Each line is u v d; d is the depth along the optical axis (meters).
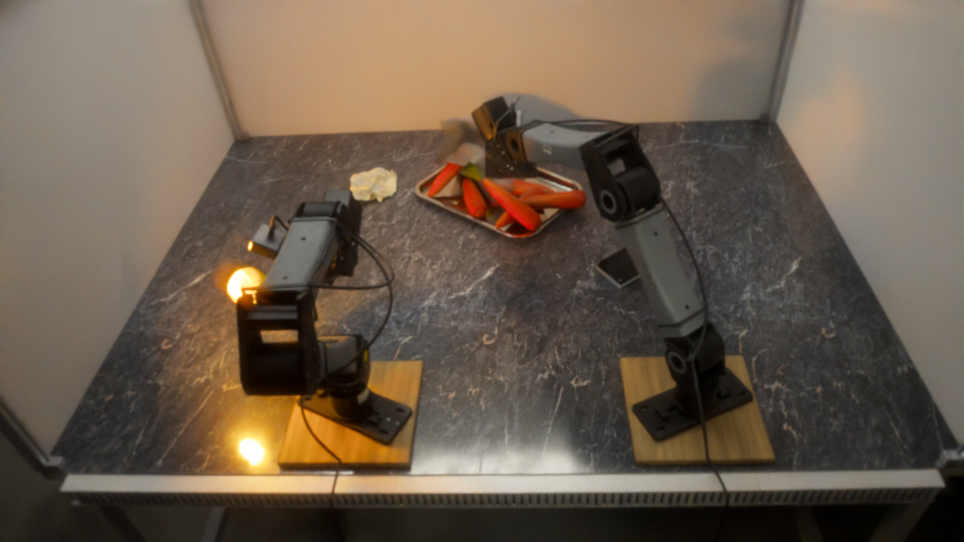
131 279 1.380
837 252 1.400
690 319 1.022
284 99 1.823
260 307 0.811
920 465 1.022
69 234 1.192
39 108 1.120
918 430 1.069
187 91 1.627
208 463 1.098
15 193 1.063
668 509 1.848
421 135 1.851
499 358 1.234
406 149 1.800
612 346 1.241
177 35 1.582
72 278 1.197
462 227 1.533
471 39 1.701
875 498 1.028
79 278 1.217
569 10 1.647
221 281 1.438
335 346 0.945
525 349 1.247
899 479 1.010
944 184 1.069
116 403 1.202
